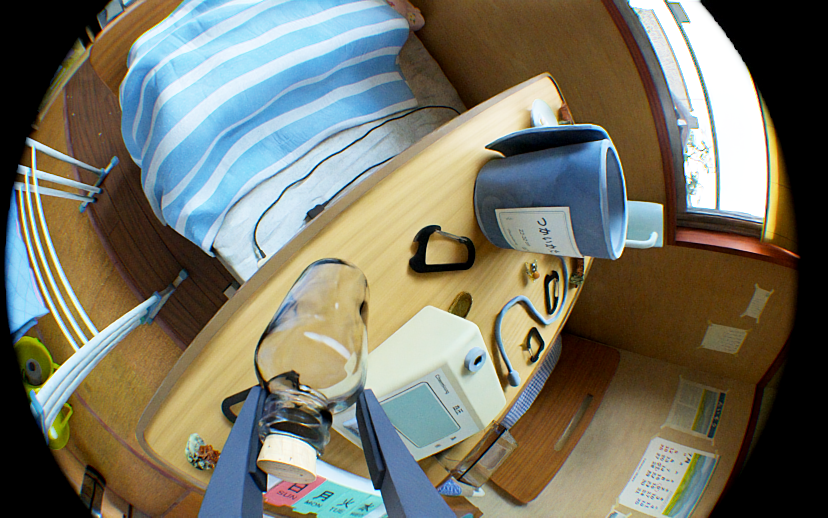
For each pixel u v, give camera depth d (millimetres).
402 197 204
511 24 417
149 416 101
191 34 176
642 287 672
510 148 238
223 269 731
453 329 178
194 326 682
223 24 201
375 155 563
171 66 178
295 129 438
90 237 383
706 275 377
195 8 154
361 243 191
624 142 445
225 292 669
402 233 208
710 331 402
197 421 130
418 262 214
